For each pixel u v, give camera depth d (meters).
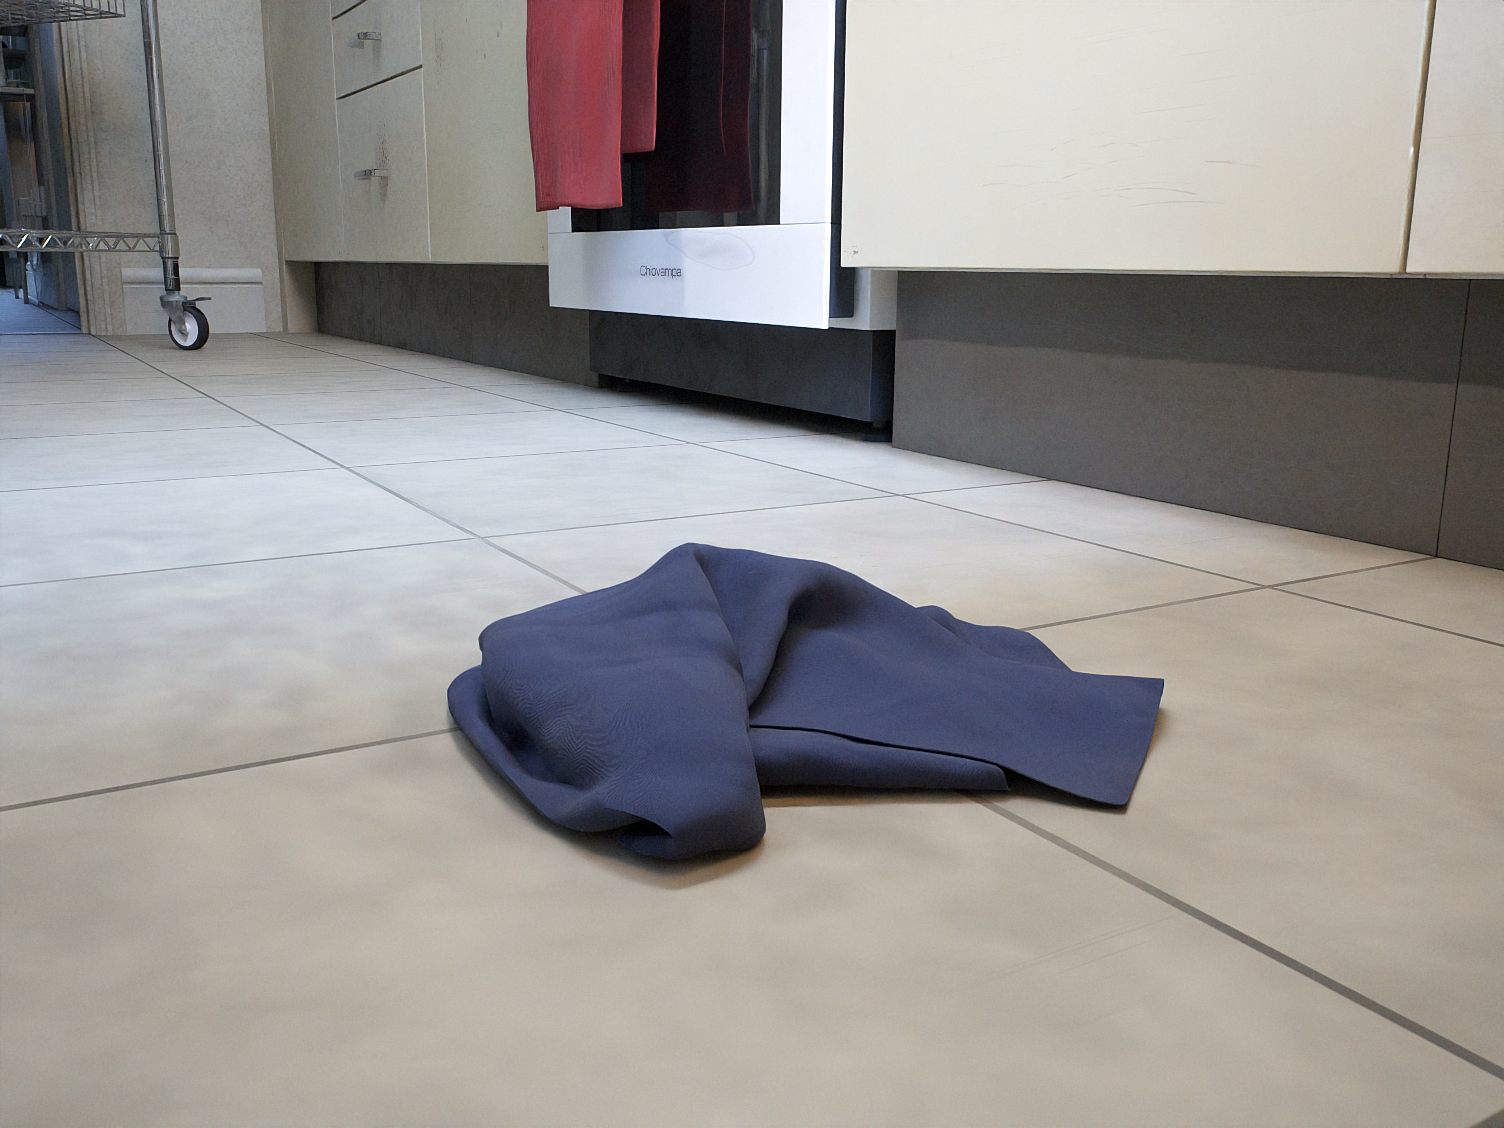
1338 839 0.366
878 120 1.012
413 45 1.938
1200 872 0.346
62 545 0.726
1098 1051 0.267
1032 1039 0.270
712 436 1.204
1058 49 0.845
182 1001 0.282
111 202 2.660
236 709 0.464
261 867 0.344
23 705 0.467
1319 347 0.774
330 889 0.332
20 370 1.843
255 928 0.313
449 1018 0.276
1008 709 0.448
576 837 0.364
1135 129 0.798
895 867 0.347
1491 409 0.690
